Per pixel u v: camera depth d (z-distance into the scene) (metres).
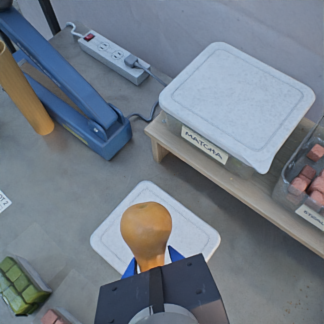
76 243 0.571
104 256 0.546
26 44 0.516
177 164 0.638
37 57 0.521
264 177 0.496
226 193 0.607
